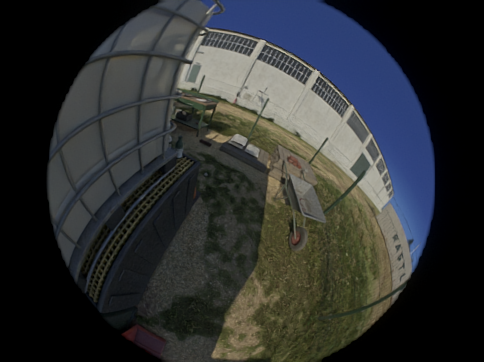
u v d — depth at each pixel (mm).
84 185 161
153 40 125
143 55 152
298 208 1585
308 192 2145
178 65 340
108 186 306
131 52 90
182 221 1299
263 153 3441
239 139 2915
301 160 3334
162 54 204
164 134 547
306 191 2198
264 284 1126
